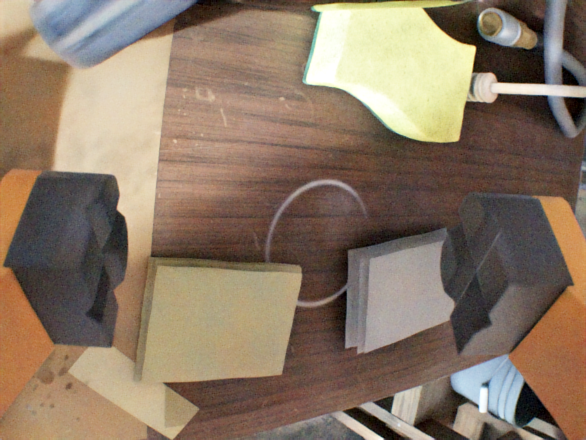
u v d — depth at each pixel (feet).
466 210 0.226
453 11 1.071
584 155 1.738
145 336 0.778
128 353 0.772
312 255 0.958
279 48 0.832
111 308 0.208
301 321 0.973
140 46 0.694
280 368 0.932
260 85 0.825
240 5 0.613
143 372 0.766
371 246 1.033
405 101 0.903
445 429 4.369
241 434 0.940
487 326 0.205
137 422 0.800
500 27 1.068
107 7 0.430
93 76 0.663
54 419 0.709
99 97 0.675
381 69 0.857
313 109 0.896
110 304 0.207
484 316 0.208
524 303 0.192
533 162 1.387
